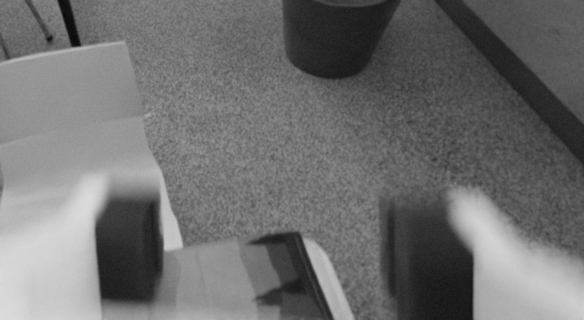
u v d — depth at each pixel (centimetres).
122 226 8.7
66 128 85.7
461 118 128.9
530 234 108.3
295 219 114.3
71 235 8.4
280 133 130.4
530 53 126.8
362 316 100.1
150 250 9.7
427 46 146.6
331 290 55.1
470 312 7.7
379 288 103.2
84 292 8.6
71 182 90.2
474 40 144.7
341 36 126.7
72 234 8.5
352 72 139.7
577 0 112.2
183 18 165.5
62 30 167.4
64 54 77.7
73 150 88.4
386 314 100.0
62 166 89.7
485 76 137.3
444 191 116.0
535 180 116.2
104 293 8.9
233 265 57.7
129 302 8.9
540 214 111.0
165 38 159.6
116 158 90.2
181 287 56.6
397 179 118.9
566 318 6.4
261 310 54.3
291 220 114.2
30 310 7.8
